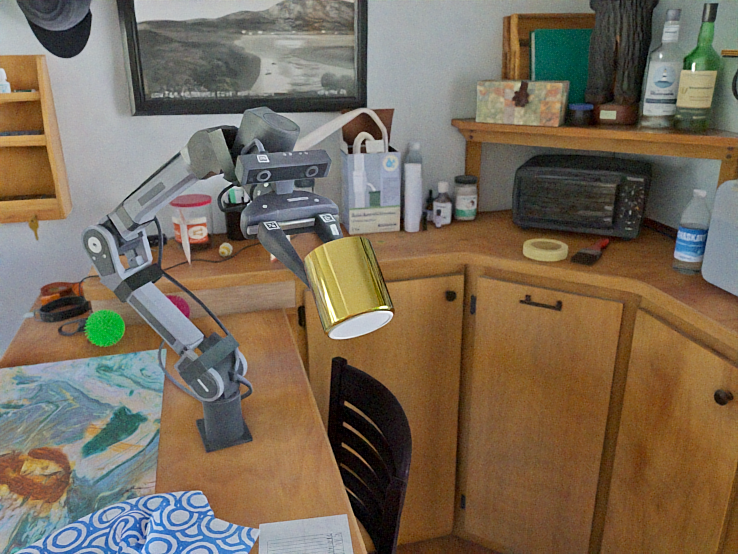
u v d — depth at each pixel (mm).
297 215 831
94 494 968
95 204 1759
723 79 1650
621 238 1787
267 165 800
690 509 1387
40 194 1678
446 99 1914
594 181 1685
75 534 885
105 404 1205
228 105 1700
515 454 1804
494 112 1814
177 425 1141
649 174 1750
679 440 1399
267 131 846
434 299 1709
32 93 1566
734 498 1281
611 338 1556
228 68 1682
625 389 1571
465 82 1911
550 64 1864
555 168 1764
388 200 1838
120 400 1218
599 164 1788
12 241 1736
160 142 1747
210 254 1690
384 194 1829
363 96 1784
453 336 1765
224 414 1062
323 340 1664
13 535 890
